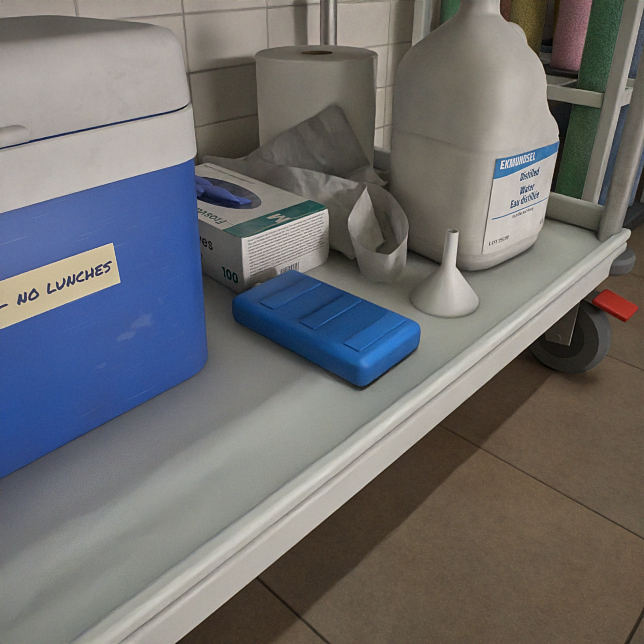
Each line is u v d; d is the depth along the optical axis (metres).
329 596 0.535
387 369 0.504
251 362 0.521
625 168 0.689
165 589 0.319
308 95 0.717
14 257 0.347
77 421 0.430
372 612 0.522
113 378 0.439
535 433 0.720
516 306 0.605
